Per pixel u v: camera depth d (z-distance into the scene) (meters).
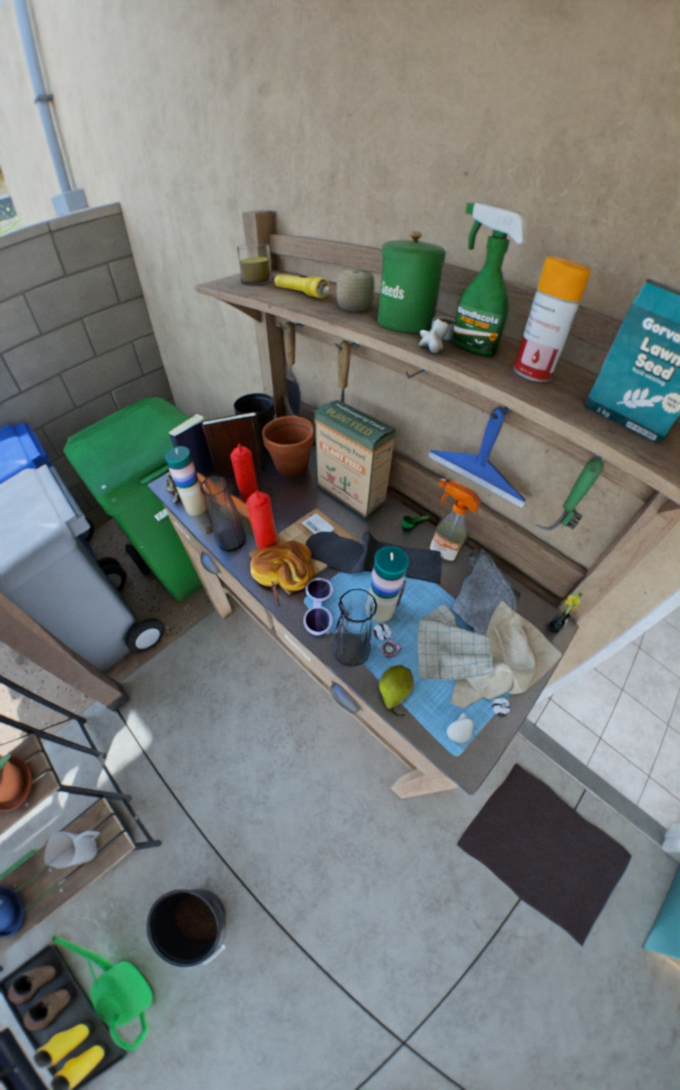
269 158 0.710
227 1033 0.811
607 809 1.245
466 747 0.679
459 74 0.380
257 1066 0.743
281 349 1.128
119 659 1.655
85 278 1.357
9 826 0.812
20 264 1.131
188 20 0.520
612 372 0.423
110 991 0.762
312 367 1.102
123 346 1.688
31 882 0.893
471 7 0.290
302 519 1.036
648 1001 0.759
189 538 1.137
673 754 1.345
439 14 0.320
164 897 0.969
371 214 0.662
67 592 1.208
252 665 1.684
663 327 0.346
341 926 1.058
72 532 1.125
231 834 1.252
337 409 0.906
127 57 0.691
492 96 0.379
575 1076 0.639
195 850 1.208
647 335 0.364
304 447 1.045
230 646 1.740
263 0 0.418
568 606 0.833
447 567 0.943
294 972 0.957
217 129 0.730
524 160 0.422
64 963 0.885
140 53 0.659
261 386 1.363
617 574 0.686
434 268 0.533
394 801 1.332
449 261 0.625
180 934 1.001
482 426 0.812
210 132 0.749
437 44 0.359
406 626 0.842
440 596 0.889
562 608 0.850
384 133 0.524
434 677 0.766
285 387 1.241
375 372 0.942
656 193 0.335
